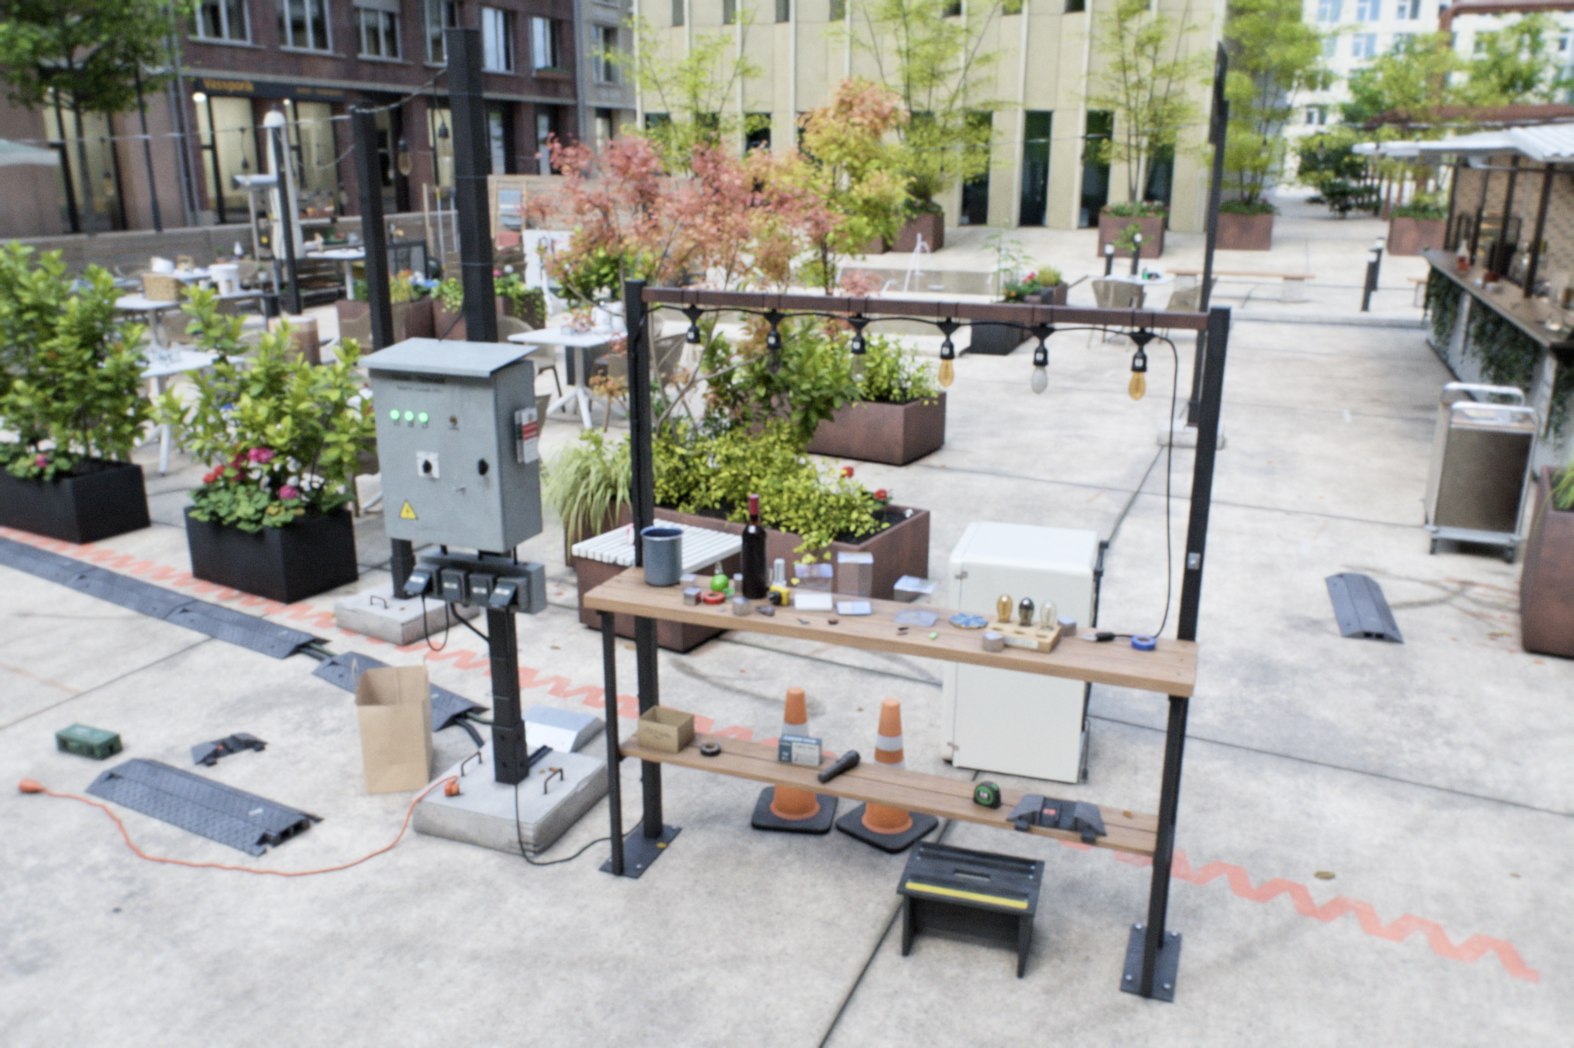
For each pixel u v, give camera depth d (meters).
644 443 3.644
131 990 3.300
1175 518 7.657
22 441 7.247
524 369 3.604
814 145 8.465
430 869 3.864
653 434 6.443
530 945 3.497
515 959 3.436
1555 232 14.276
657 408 6.673
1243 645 5.674
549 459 9.037
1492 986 3.348
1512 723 4.907
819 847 4.000
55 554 6.707
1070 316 3.109
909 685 5.225
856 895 3.742
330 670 5.274
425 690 4.433
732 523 5.949
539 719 4.722
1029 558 4.262
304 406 6.049
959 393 11.632
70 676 5.265
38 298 6.975
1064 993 3.310
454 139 3.558
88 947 3.477
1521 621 5.847
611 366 9.692
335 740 4.707
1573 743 4.742
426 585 3.839
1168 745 3.074
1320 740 4.754
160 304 11.858
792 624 3.315
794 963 3.426
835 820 4.163
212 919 3.607
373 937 3.528
